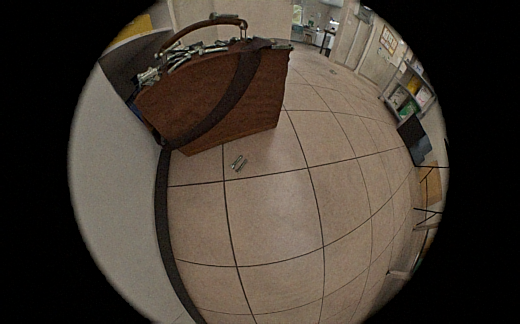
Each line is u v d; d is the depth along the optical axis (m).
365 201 0.310
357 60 0.916
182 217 0.300
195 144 0.335
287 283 0.211
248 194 0.338
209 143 0.366
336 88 0.644
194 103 0.205
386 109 0.712
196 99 0.199
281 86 0.249
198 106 0.217
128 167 0.134
